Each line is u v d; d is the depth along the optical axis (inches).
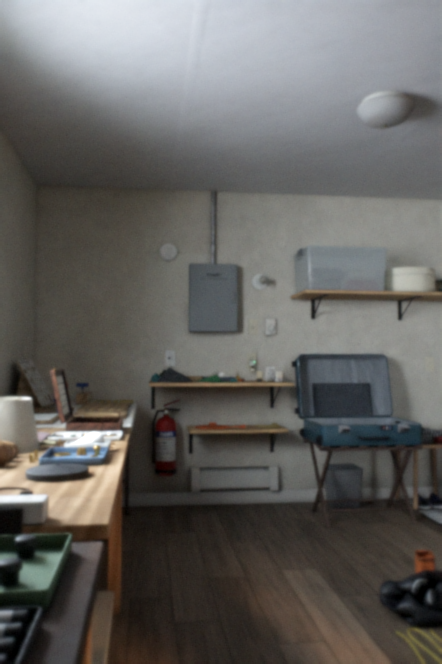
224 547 127.78
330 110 115.34
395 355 174.96
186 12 83.05
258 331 170.26
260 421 169.10
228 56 95.02
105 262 165.84
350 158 142.59
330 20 84.89
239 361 169.17
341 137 129.23
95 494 48.93
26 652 21.35
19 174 142.63
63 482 53.70
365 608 96.47
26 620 23.86
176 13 83.30
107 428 87.55
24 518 39.73
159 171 152.86
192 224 169.36
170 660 79.52
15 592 25.85
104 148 136.41
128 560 119.26
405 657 80.53
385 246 176.17
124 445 77.25
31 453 70.36
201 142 132.47
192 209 169.57
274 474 166.26
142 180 160.54
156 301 167.07
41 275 163.53
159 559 119.92
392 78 102.22
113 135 128.52
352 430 143.93
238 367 169.05
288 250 172.47
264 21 85.19
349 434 143.79
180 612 94.70
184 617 92.86
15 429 70.10
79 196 165.81
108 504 45.55
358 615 93.80
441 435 164.10
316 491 169.66
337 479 161.78
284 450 169.56
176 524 145.61
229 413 168.12
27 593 25.90
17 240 141.10
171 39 90.05
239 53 94.08
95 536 40.09
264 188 167.60
